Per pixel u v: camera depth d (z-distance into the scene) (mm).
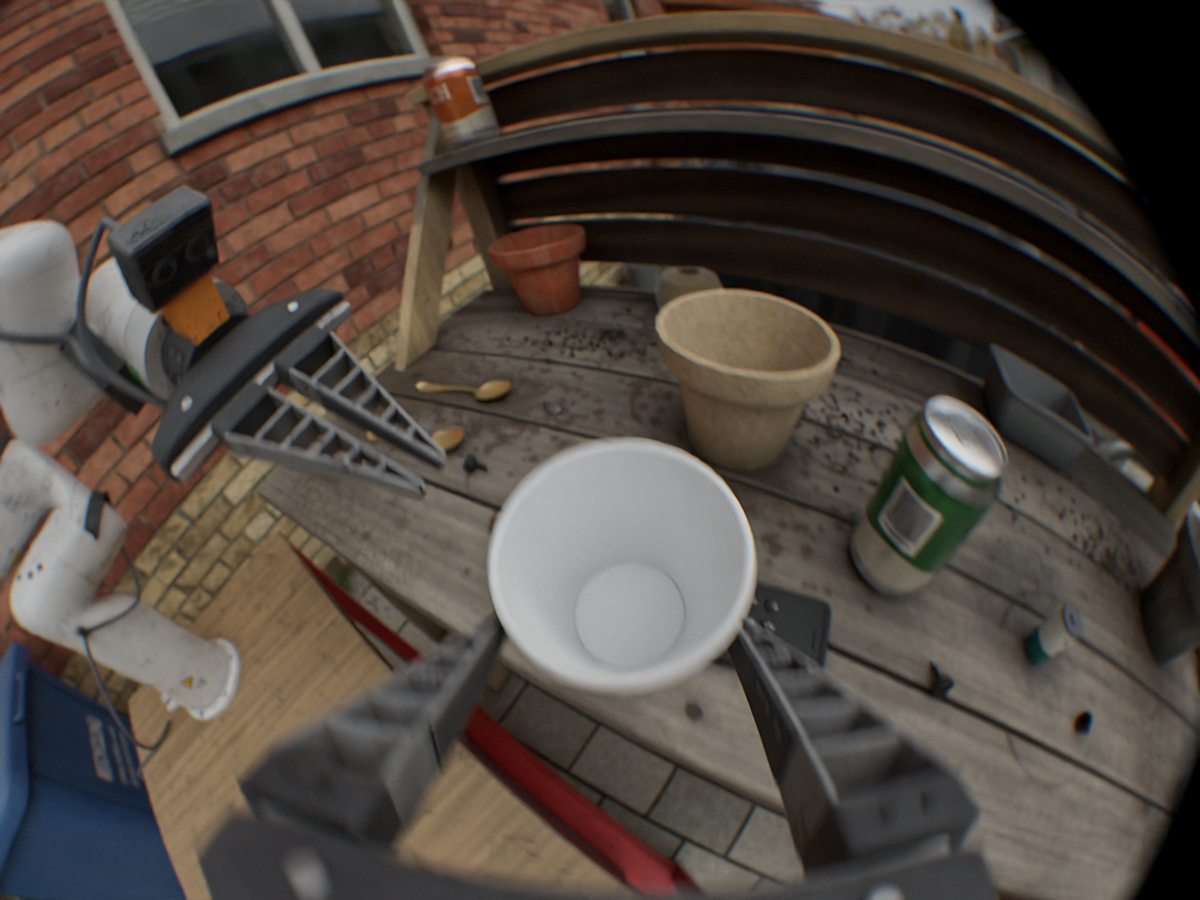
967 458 106
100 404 711
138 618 361
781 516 251
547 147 396
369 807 62
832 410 286
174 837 353
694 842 761
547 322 500
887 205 205
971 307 203
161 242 99
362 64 742
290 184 823
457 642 130
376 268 1179
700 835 763
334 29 922
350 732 86
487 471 360
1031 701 99
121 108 340
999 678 123
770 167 659
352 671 438
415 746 80
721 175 312
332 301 189
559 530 178
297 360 172
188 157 568
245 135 638
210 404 156
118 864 523
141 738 464
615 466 155
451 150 411
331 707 418
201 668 434
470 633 135
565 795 809
